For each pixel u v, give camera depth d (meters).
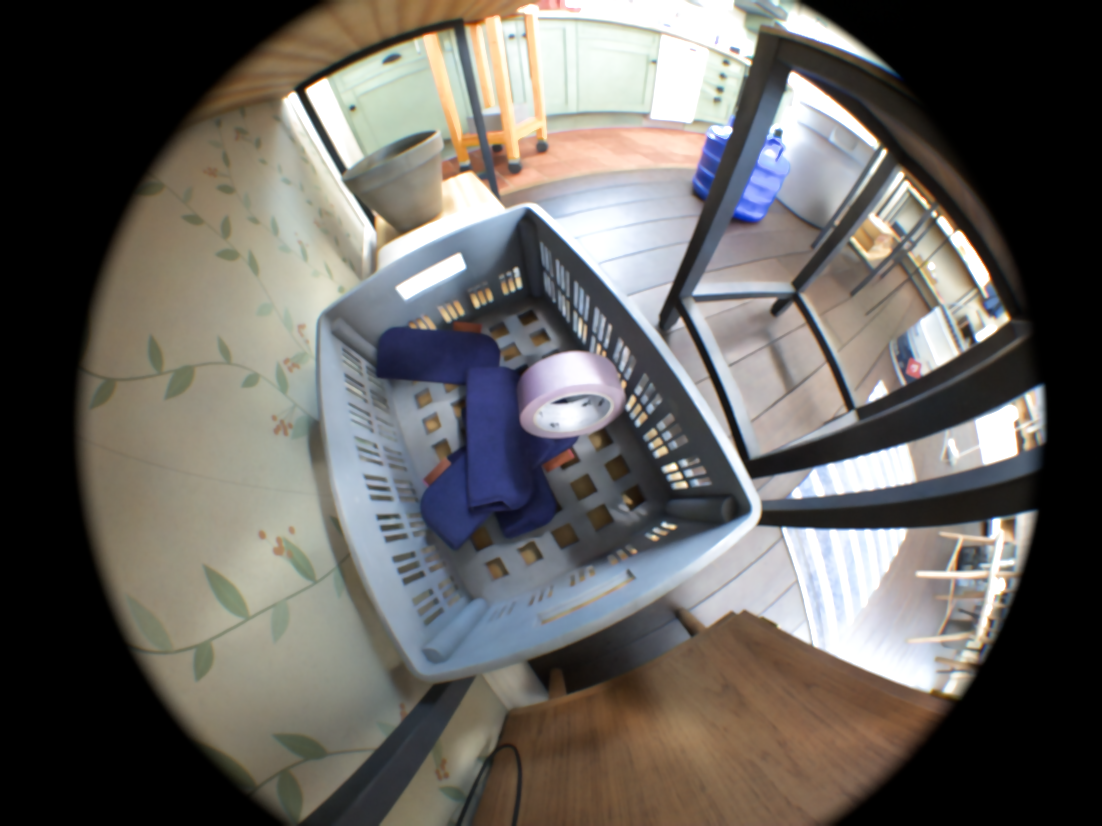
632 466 0.328
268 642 0.078
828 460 0.231
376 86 0.386
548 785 0.114
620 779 0.105
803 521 0.187
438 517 0.264
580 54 0.543
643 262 0.706
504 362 0.372
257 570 0.107
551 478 0.328
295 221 0.254
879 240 0.441
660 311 0.604
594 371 0.237
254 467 0.147
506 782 0.122
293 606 0.124
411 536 0.247
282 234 0.220
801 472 0.523
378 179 0.316
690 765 0.094
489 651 0.153
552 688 0.368
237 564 0.090
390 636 0.142
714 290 0.510
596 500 0.319
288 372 0.231
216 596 0.056
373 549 0.180
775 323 0.643
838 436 0.212
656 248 0.729
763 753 0.065
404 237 0.461
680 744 0.127
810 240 0.796
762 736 0.084
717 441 0.174
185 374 0.075
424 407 0.359
